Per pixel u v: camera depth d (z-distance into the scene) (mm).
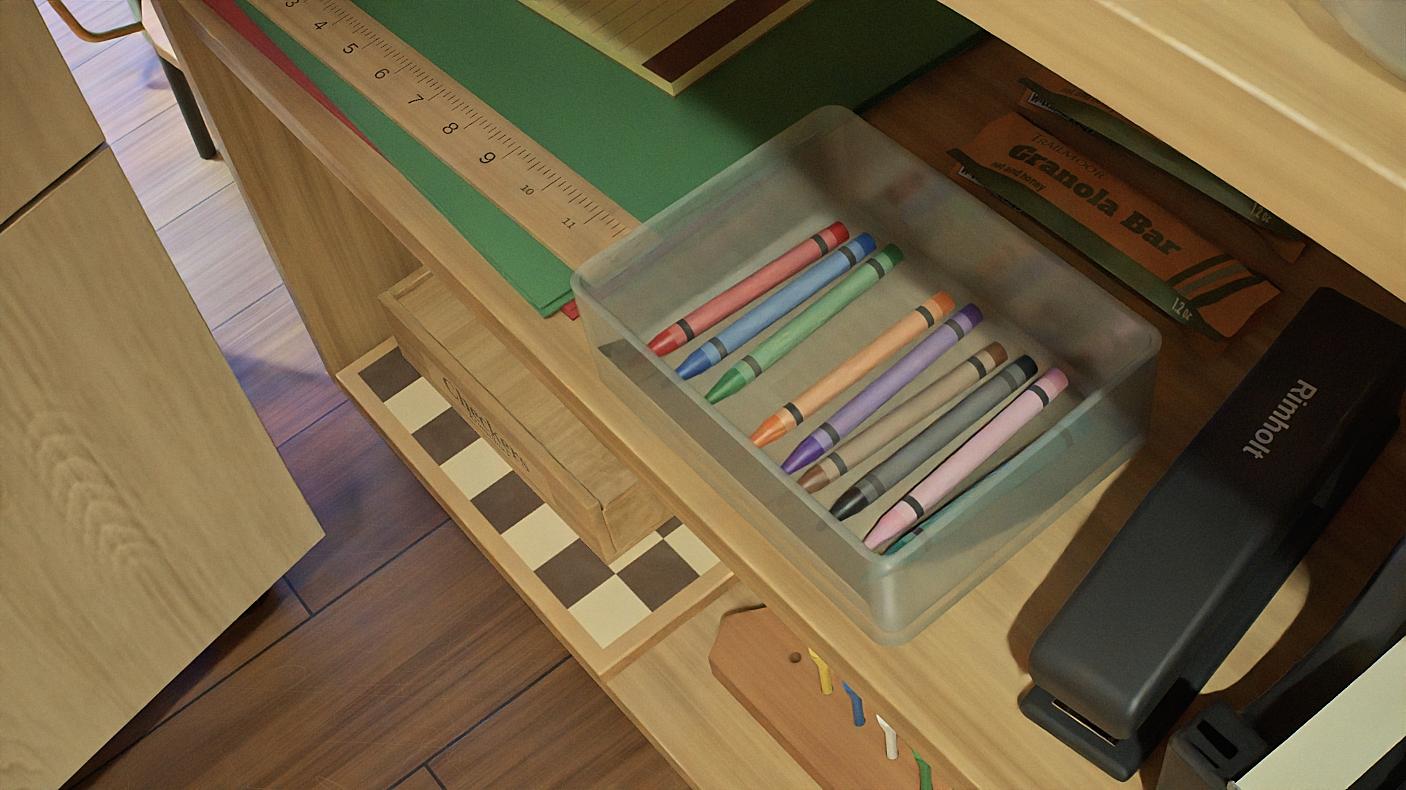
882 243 561
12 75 569
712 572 806
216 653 929
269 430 1030
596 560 821
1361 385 431
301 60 652
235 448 758
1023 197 551
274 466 785
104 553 721
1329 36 192
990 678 453
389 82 629
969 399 500
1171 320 522
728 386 519
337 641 923
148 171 1213
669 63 602
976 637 462
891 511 480
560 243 559
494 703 883
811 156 593
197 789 874
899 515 478
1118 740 424
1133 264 522
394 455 1002
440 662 904
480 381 842
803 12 622
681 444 520
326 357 928
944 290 544
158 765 887
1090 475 490
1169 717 427
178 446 728
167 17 729
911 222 565
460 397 861
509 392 834
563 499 807
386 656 912
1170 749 382
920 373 515
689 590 802
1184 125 203
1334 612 447
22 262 612
